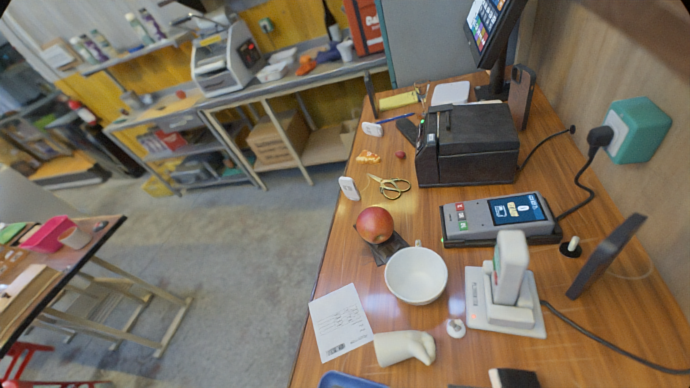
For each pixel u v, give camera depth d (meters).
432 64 0.944
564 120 0.629
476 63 0.631
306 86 1.556
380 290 0.495
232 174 2.471
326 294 0.522
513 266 0.300
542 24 0.712
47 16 2.045
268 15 1.779
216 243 2.105
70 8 1.967
